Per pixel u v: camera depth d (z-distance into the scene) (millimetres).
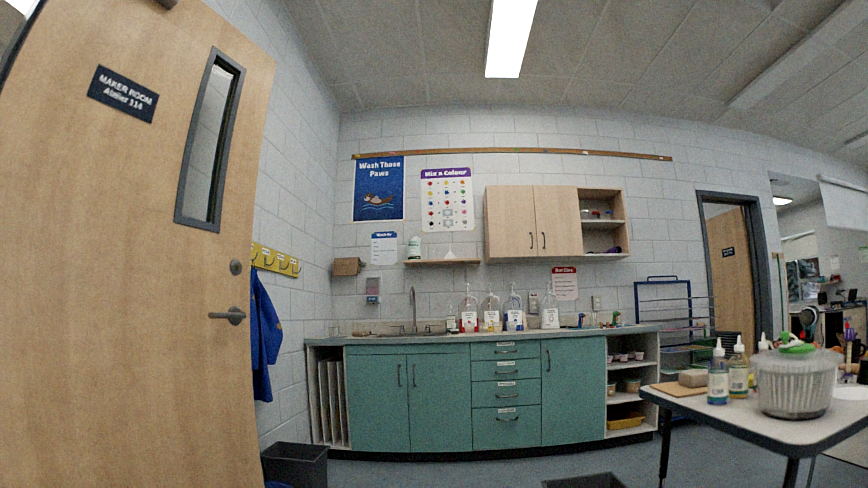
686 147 2912
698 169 2890
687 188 2876
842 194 2834
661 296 2798
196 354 871
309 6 1677
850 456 1040
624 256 2600
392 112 2984
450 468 2095
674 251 2829
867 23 863
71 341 503
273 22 1575
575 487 1107
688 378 978
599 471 1844
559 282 2826
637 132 2930
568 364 2165
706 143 2913
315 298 2482
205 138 1182
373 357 2194
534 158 2920
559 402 2146
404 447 2141
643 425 2227
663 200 2870
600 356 2164
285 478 1466
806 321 680
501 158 2925
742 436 575
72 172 496
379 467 2111
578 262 2838
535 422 2138
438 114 2973
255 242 1658
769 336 2732
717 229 3505
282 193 1950
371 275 2863
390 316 2832
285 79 1851
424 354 2189
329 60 2245
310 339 2187
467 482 1880
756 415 624
